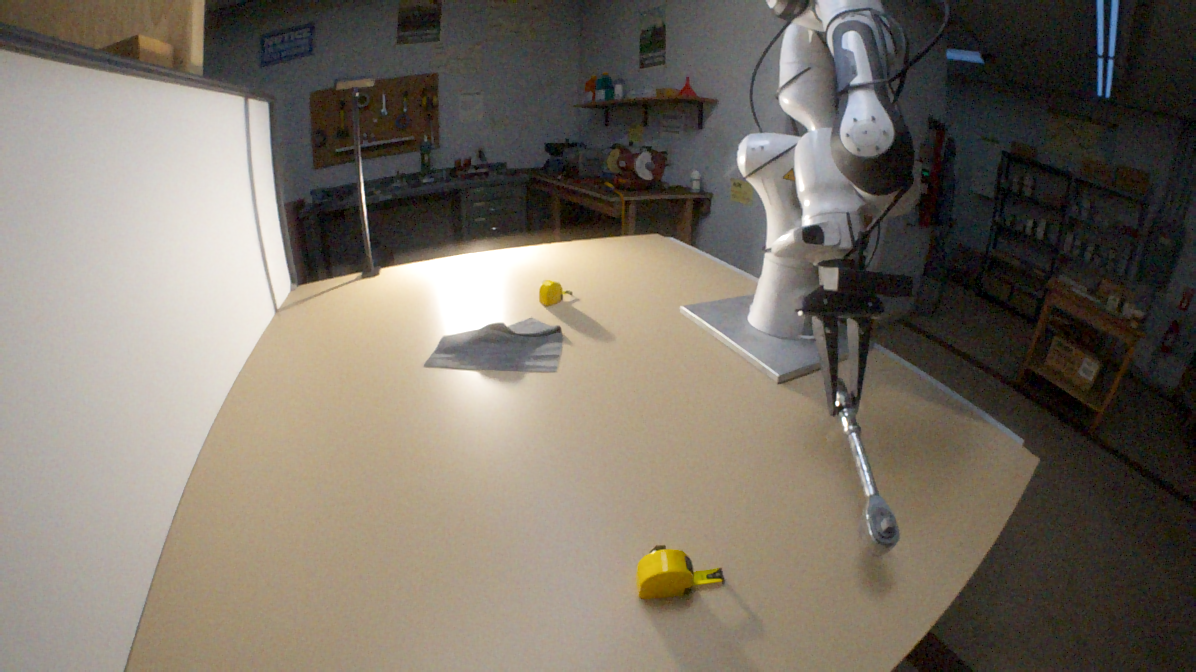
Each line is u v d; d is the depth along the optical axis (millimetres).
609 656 303
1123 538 798
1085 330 2468
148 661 166
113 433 254
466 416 609
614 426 599
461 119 3176
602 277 1144
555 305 974
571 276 1149
